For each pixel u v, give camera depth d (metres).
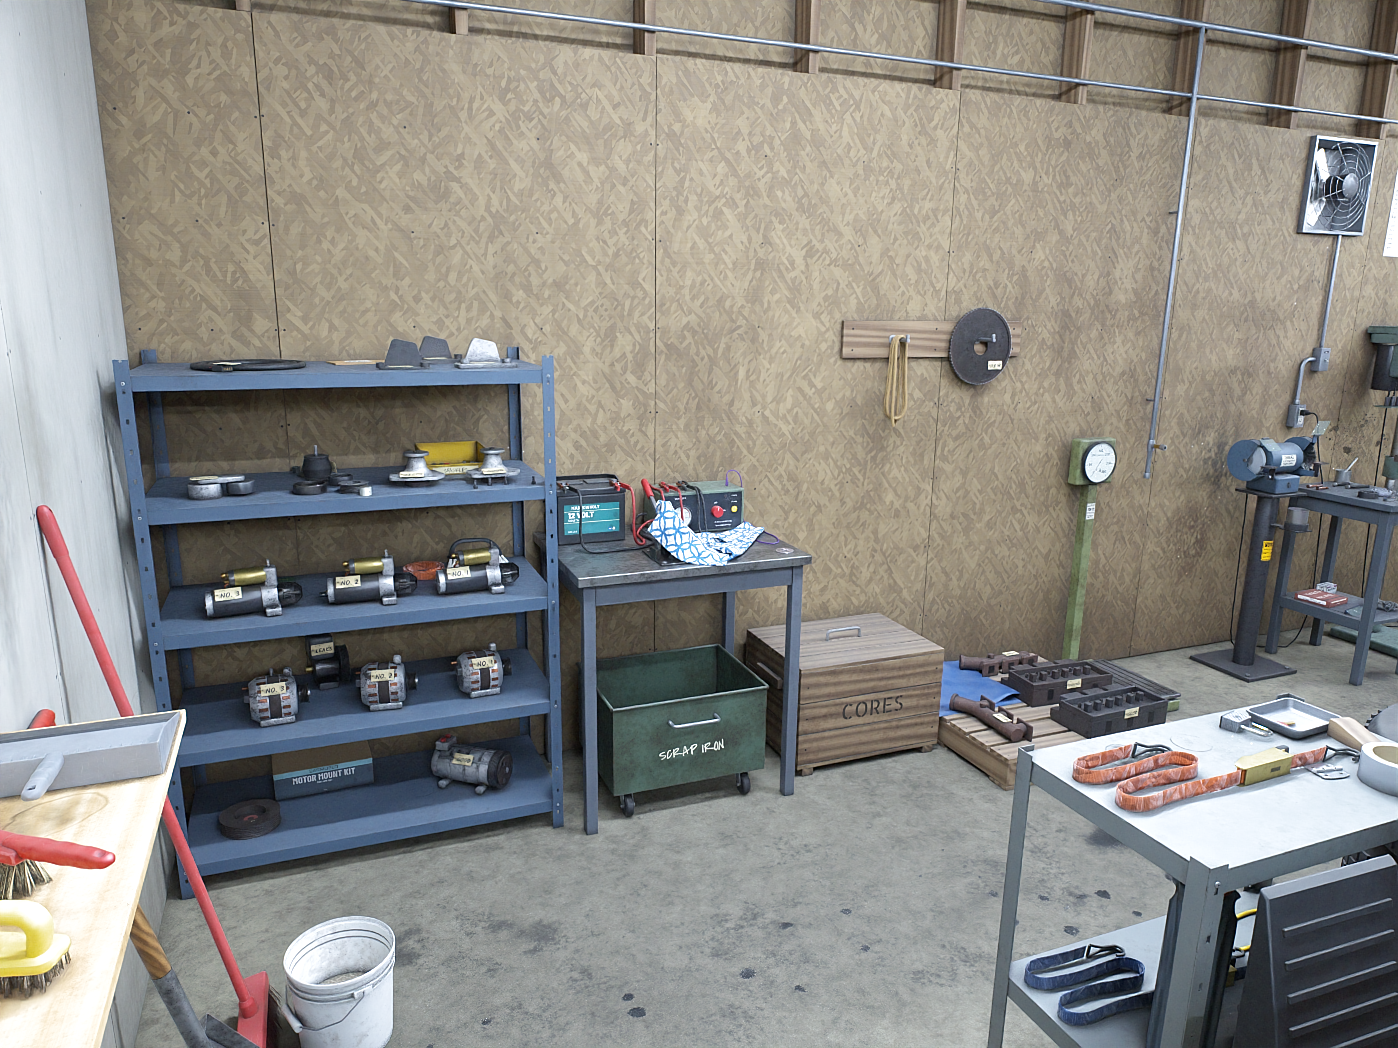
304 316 2.910
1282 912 1.275
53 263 1.997
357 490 2.658
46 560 1.772
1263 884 1.930
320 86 2.789
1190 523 4.545
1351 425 4.825
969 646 4.200
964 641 4.183
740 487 3.390
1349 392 4.764
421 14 2.955
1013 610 4.249
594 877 2.800
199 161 2.718
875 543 3.889
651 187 3.220
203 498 2.548
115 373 2.323
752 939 2.537
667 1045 2.172
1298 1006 1.281
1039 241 3.860
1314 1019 1.290
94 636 1.808
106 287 2.529
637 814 3.146
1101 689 3.673
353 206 2.893
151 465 2.845
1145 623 4.584
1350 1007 1.314
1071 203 3.877
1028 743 3.419
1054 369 4.034
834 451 3.720
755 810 3.181
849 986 2.367
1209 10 3.923
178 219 2.730
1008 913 1.665
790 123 3.354
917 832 3.060
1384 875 1.342
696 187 3.279
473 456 3.161
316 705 2.902
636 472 3.430
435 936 2.532
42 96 2.013
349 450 3.046
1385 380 4.665
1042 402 4.049
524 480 2.883
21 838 1.017
